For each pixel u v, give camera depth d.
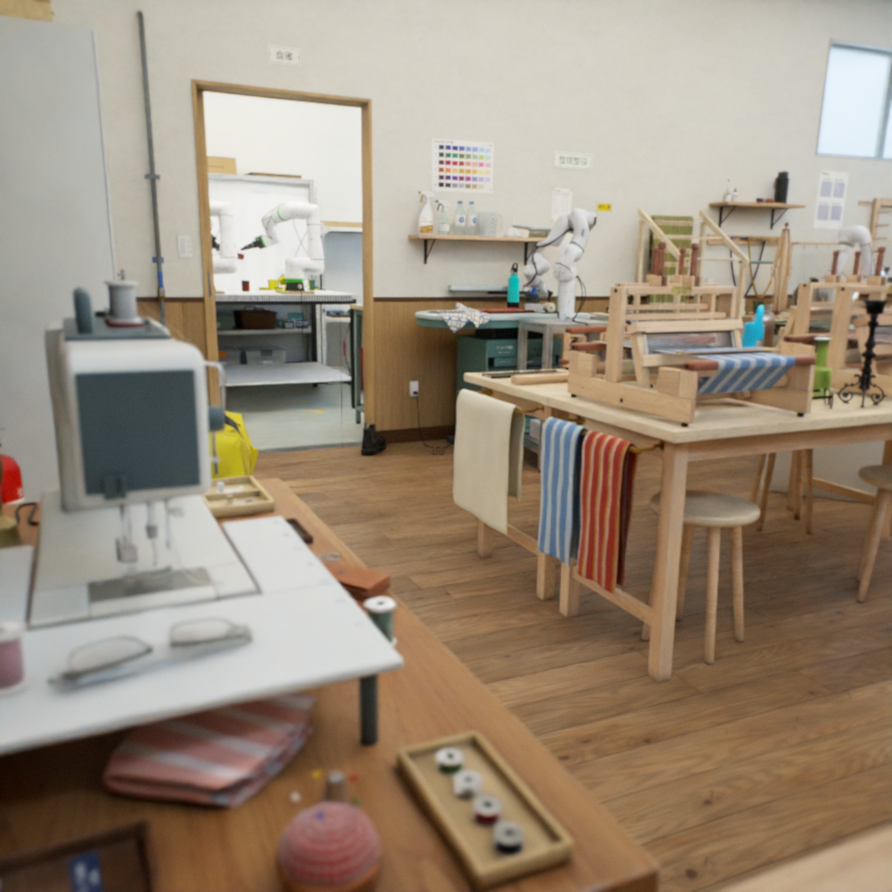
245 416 6.047
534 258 4.604
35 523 1.176
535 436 4.669
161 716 0.557
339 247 8.029
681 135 5.633
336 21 4.535
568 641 2.470
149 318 0.851
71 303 2.856
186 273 4.474
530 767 0.621
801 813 1.717
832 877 0.435
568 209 5.382
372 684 0.636
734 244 5.469
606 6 5.198
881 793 1.790
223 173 7.076
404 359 5.117
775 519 3.716
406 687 0.735
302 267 6.113
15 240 2.749
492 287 5.159
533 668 2.301
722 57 5.640
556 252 5.414
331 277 8.057
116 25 4.106
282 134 7.590
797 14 5.826
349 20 4.562
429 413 5.268
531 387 2.731
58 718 0.544
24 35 2.647
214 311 4.708
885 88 6.396
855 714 2.100
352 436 5.390
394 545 3.295
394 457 4.813
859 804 1.752
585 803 0.582
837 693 2.201
